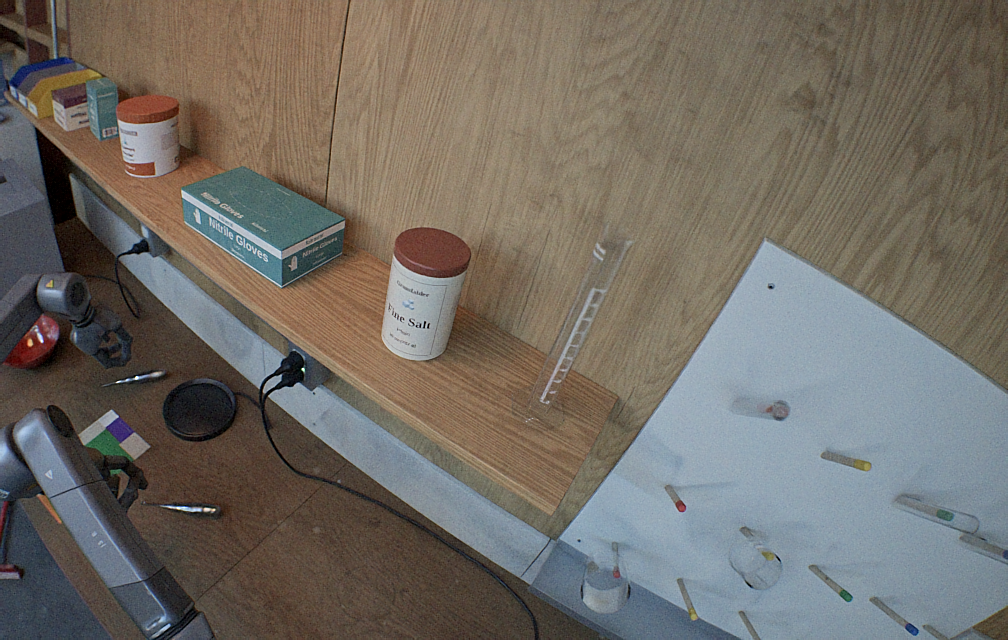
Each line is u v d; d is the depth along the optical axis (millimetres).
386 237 729
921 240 370
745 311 487
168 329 1234
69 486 437
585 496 759
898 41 310
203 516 866
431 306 550
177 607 451
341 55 624
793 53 368
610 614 740
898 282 398
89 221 1436
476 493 899
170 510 862
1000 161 296
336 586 850
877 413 445
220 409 1074
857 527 509
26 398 921
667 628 733
